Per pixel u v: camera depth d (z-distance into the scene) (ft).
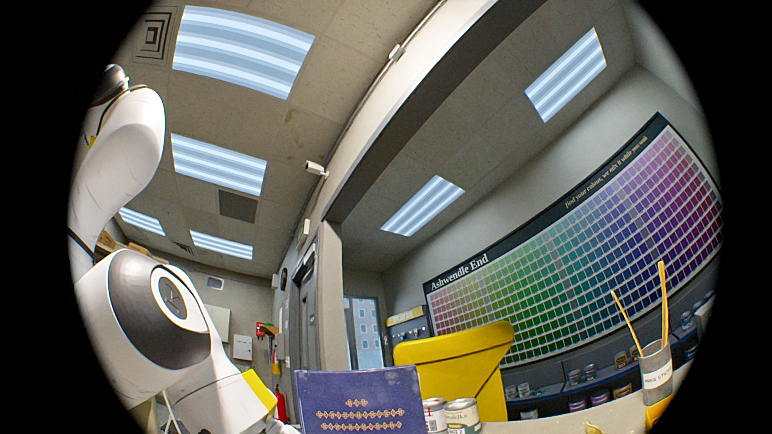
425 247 11.209
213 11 1.753
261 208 7.358
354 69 4.082
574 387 3.068
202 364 0.301
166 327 0.193
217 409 0.251
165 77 2.325
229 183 5.987
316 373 1.087
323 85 4.266
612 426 0.380
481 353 3.121
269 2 2.202
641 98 2.973
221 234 8.188
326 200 4.636
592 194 4.858
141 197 4.827
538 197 6.680
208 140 4.446
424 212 9.204
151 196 5.058
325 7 2.691
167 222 6.553
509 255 7.129
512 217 7.471
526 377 4.870
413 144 6.213
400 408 0.957
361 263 12.570
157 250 8.023
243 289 11.382
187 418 0.181
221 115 4.029
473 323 7.553
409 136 3.019
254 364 9.159
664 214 2.578
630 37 1.988
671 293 1.964
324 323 3.159
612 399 2.174
